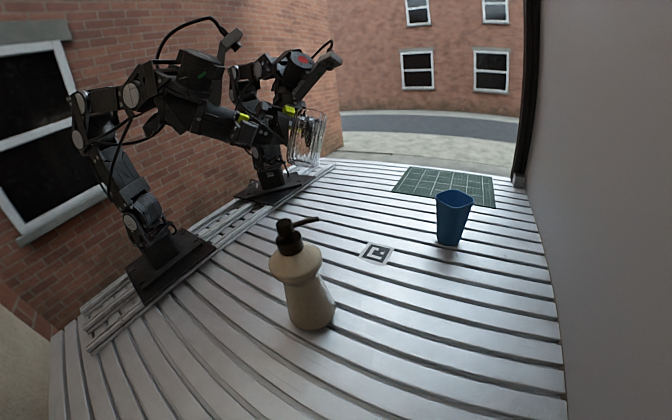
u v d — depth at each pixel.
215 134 0.310
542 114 0.434
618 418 0.081
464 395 0.196
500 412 0.167
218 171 2.308
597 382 0.118
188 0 1.433
